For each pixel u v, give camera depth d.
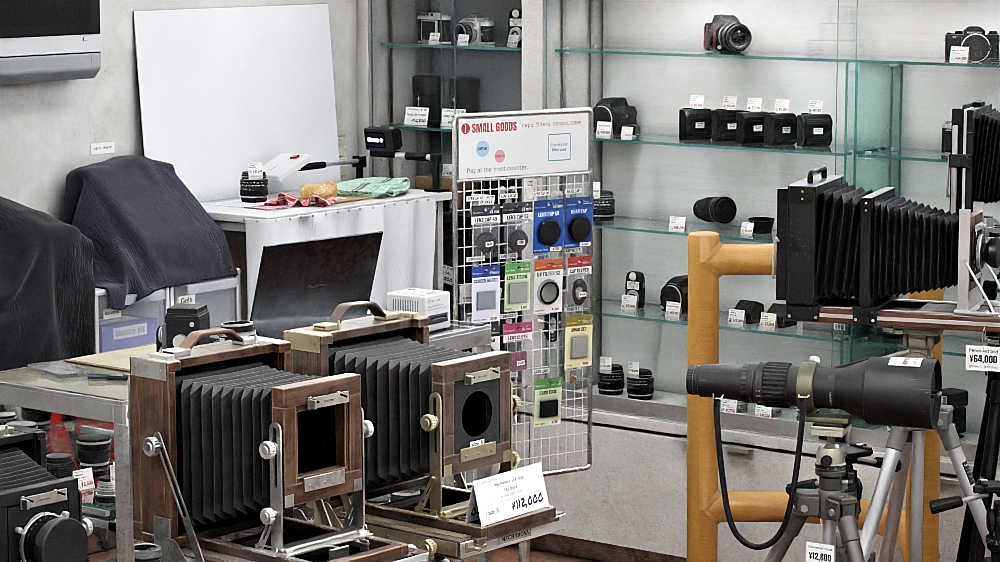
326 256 5.534
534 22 7.165
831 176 5.275
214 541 3.286
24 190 6.563
